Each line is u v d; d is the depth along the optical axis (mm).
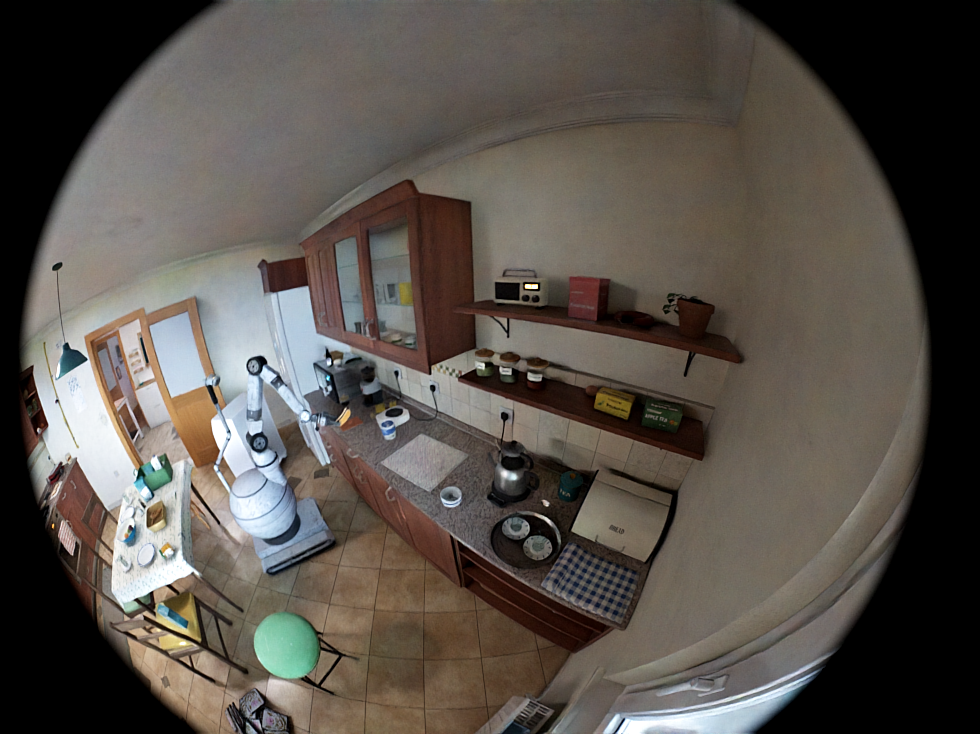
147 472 900
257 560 1348
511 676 826
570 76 443
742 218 459
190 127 248
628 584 657
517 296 959
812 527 92
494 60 404
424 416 1816
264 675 529
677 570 449
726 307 599
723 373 662
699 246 597
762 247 365
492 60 404
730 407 544
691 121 408
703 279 626
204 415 2171
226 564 1200
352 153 945
